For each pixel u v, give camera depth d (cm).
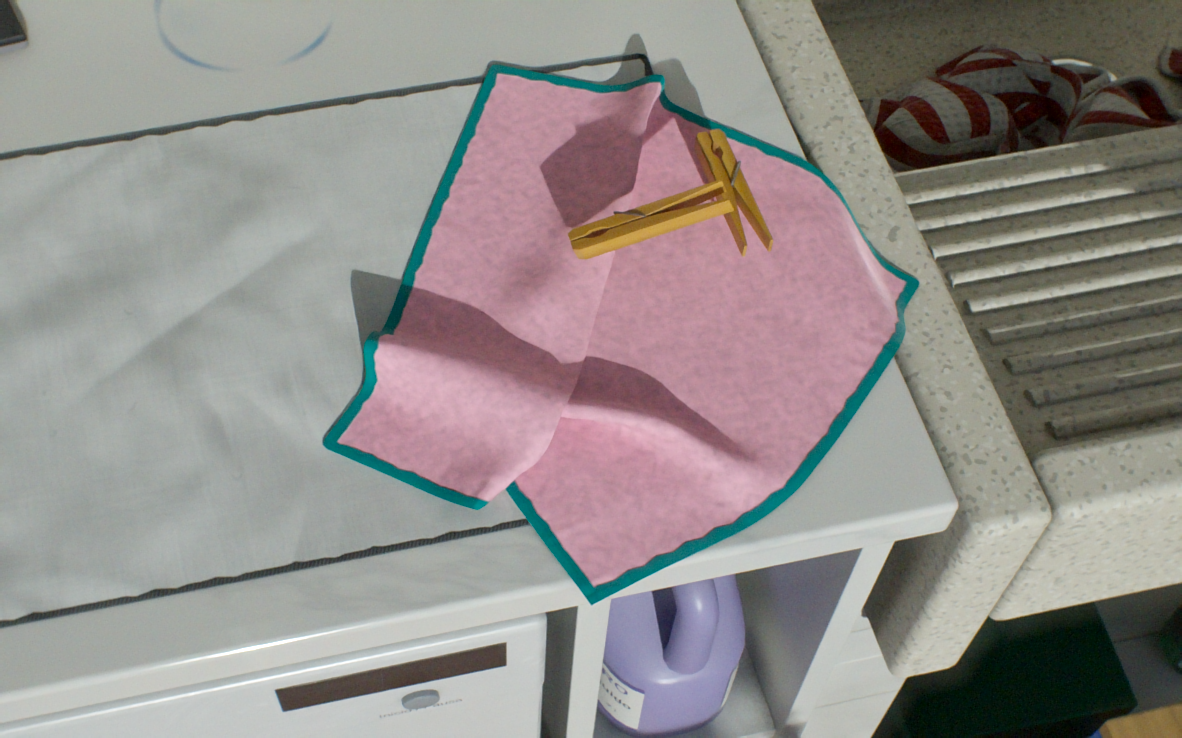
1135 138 105.8
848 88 96.4
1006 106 126.7
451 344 81.4
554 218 85.6
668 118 89.5
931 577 89.9
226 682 81.5
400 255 84.7
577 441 79.5
